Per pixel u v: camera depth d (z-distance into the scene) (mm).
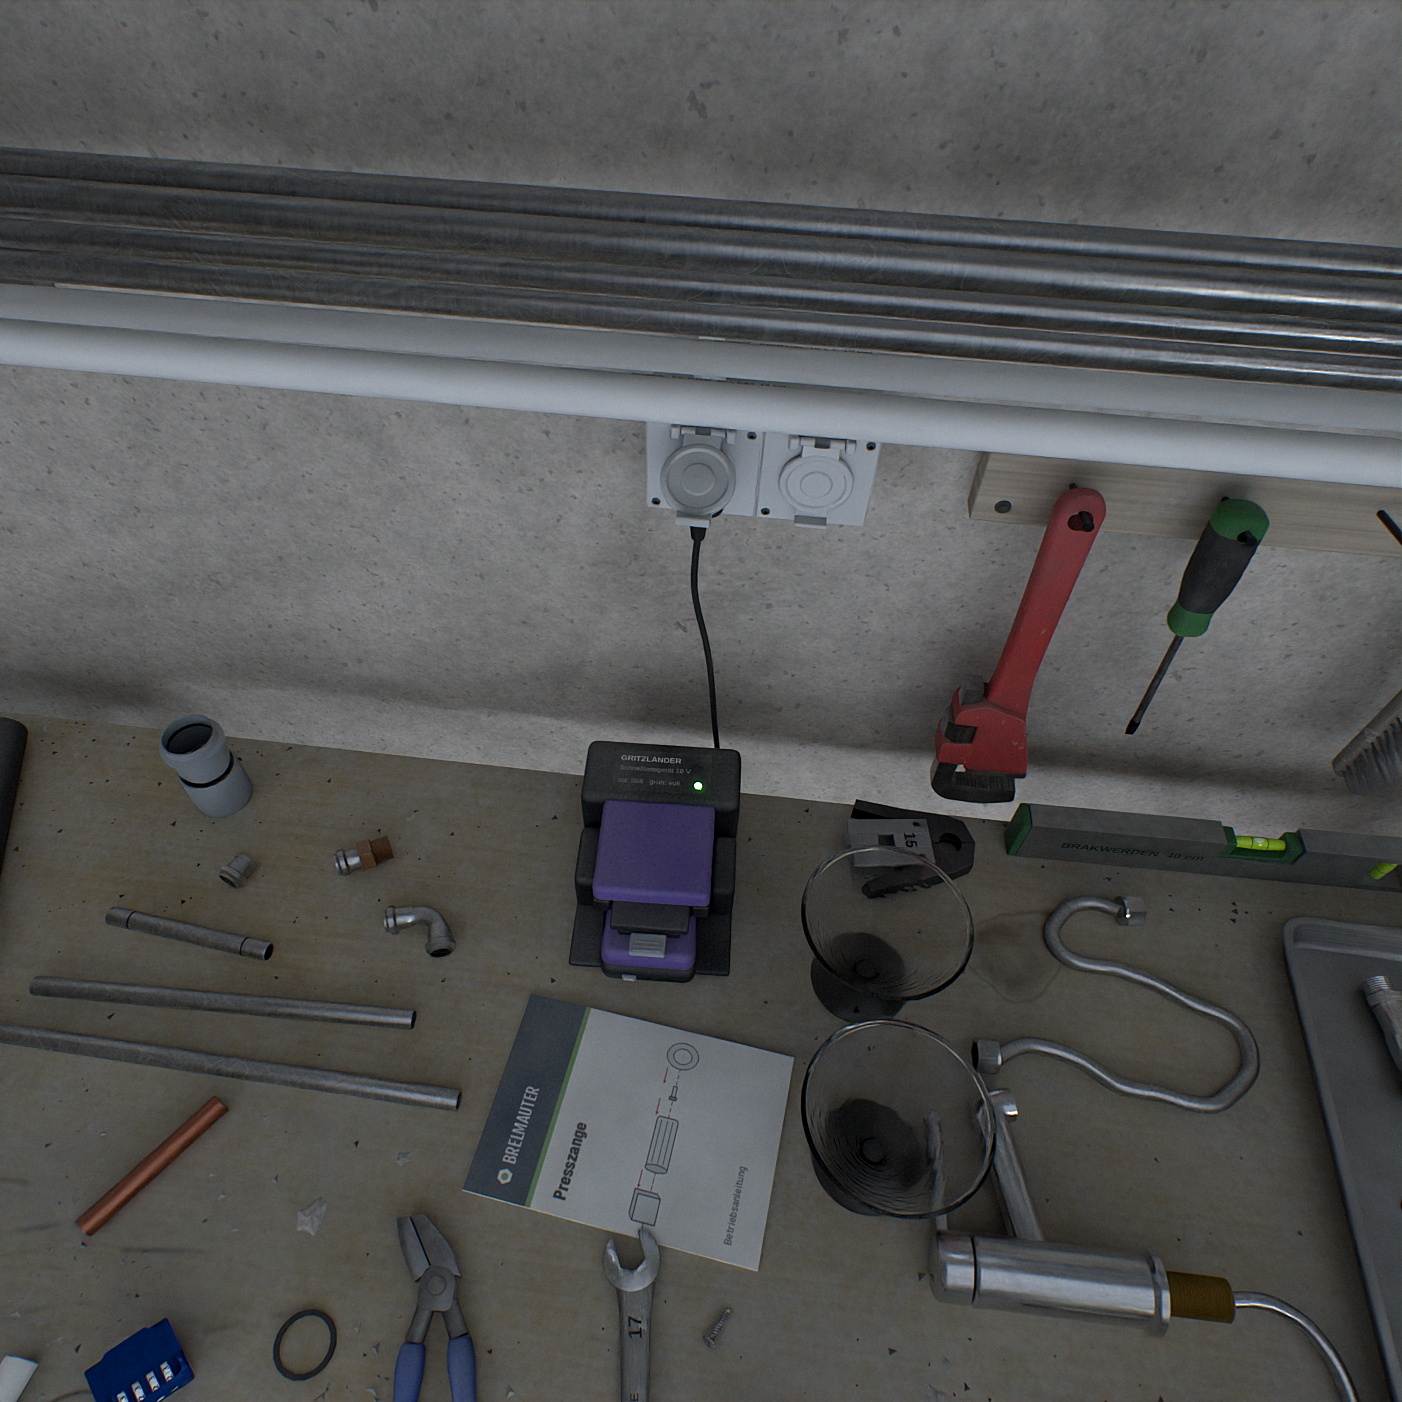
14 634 982
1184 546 727
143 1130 721
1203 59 491
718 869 808
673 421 435
